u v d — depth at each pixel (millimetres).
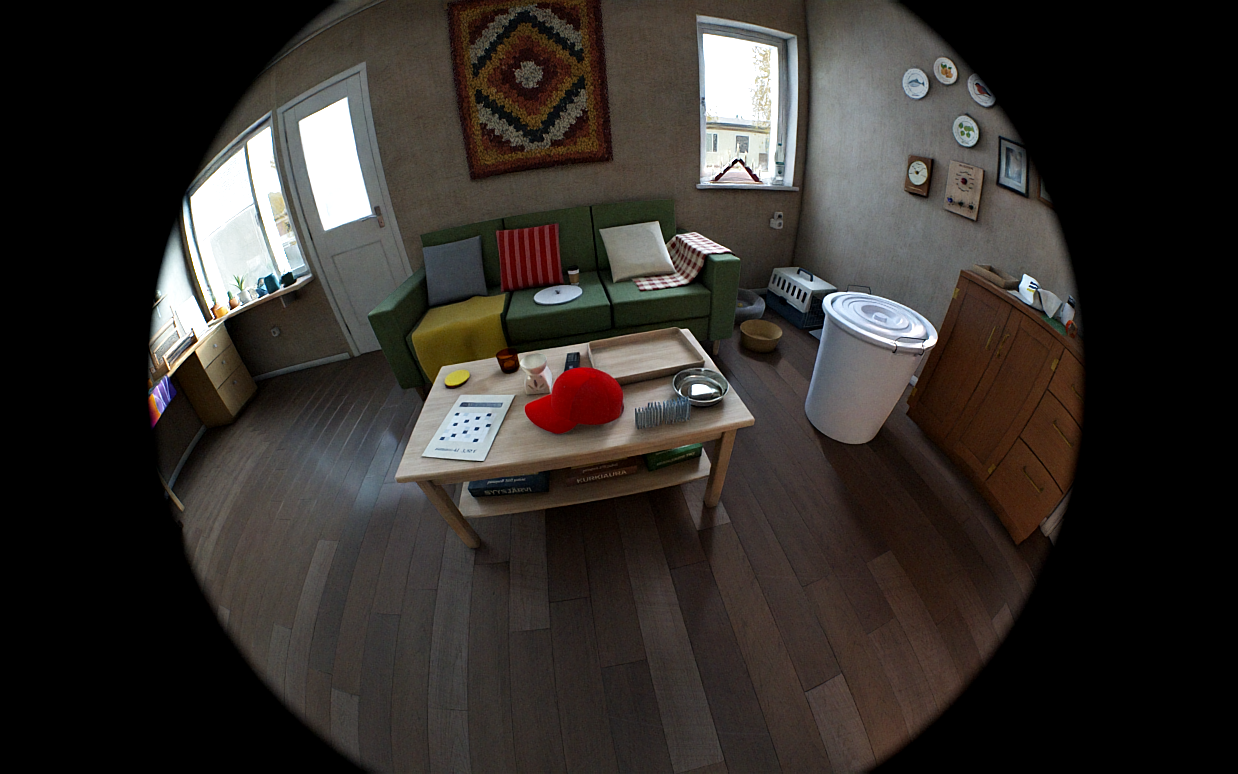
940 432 1110
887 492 1049
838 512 1026
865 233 1695
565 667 722
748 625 776
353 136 1455
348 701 527
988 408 855
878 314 1103
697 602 854
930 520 903
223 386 1551
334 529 1054
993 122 589
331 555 955
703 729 558
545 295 1683
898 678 519
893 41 871
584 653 755
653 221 1923
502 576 951
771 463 1252
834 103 1545
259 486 1195
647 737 556
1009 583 556
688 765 480
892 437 1267
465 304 1707
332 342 2186
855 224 1756
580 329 1613
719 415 873
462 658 725
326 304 2008
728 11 1354
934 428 1145
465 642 766
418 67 1310
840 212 1856
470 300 1720
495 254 1858
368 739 440
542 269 1784
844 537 944
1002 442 780
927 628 604
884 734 389
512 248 1753
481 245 1818
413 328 1544
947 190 1033
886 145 1310
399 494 1222
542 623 827
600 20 1332
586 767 491
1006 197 717
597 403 817
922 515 930
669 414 841
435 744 494
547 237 1765
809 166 2007
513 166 1784
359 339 2250
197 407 1470
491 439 849
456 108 1527
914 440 1229
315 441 1497
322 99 1218
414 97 1417
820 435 1341
